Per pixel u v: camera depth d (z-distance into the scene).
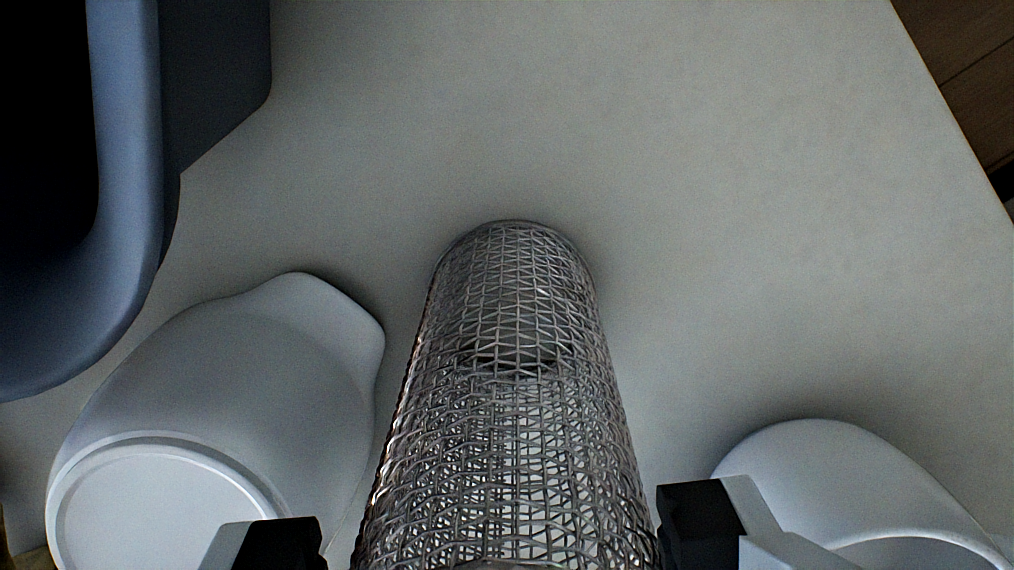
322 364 0.245
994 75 0.955
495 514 0.197
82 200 0.163
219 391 0.212
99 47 0.109
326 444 0.226
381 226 0.256
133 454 0.199
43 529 0.297
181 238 0.258
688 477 0.287
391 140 0.247
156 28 0.103
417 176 0.251
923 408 0.277
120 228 0.115
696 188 0.251
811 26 0.235
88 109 0.216
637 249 0.258
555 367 0.268
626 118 0.244
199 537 0.209
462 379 0.157
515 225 0.252
